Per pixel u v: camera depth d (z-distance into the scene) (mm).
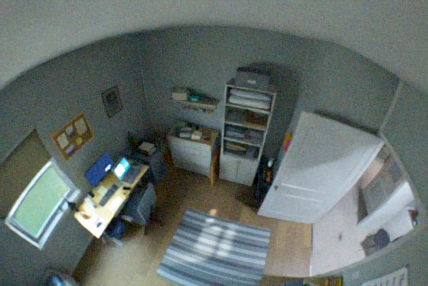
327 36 697
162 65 2438
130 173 2289
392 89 806
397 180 1649
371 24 161
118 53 1904
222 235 2320
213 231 2372
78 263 1497
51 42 301
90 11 218
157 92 2839
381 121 1054
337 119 1288
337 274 1058
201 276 1787
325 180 1670
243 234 2333
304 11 325
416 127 539
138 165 2439
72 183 1607
